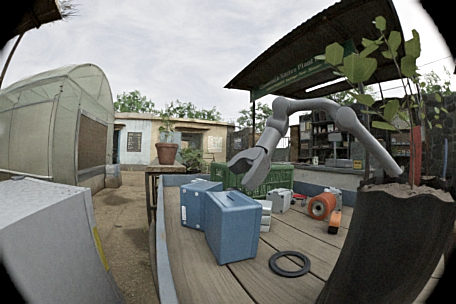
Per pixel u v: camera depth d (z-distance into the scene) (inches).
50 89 38.91
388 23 16.52
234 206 10.21
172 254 10.65
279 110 18.90
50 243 5.28
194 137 458.13
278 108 18.93
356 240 2.71
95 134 99.86
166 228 15.21
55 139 45.96
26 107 29.30
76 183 69.72
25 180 8.37
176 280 7.64
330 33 40.77
